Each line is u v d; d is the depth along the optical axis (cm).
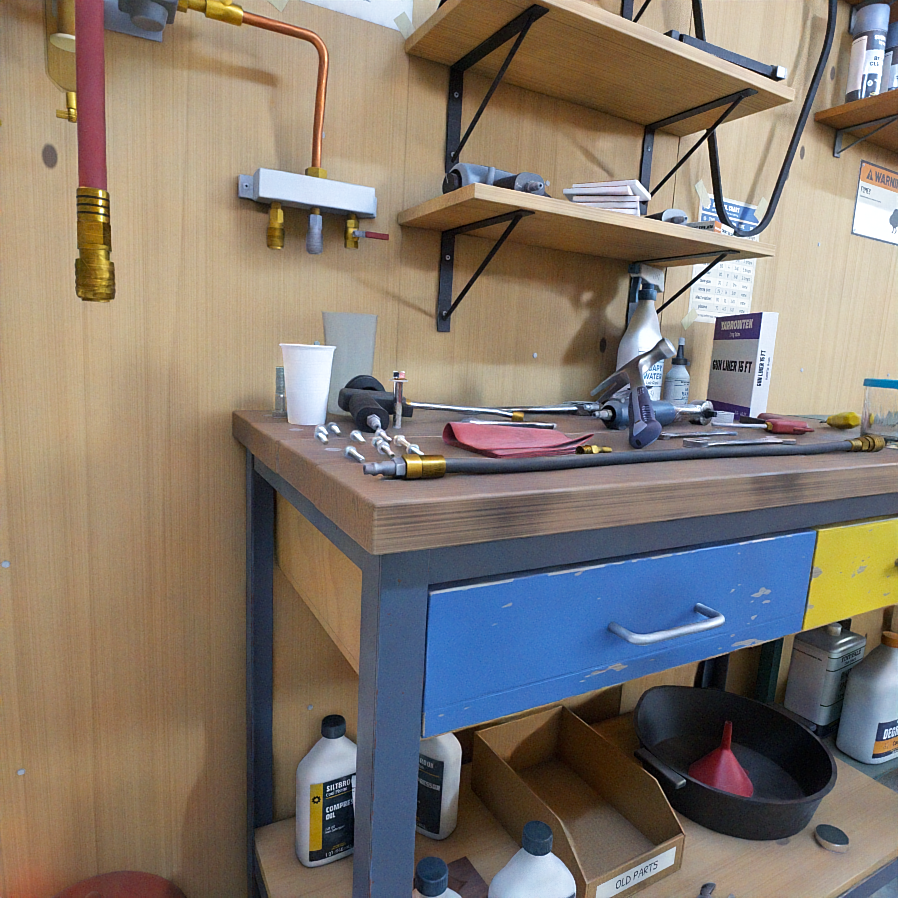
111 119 77.5
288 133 87.8
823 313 154.0
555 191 110.6
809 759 117.7
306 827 92.5
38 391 78.6
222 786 99.2
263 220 88.1
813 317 152.3
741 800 100.3
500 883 74.1
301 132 88.6
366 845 51.3
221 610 94.5
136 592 88.3
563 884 74.4
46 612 83.2
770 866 98.6
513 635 53.9
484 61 95.0
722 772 114.4
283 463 64.3
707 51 94.2
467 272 104.9
